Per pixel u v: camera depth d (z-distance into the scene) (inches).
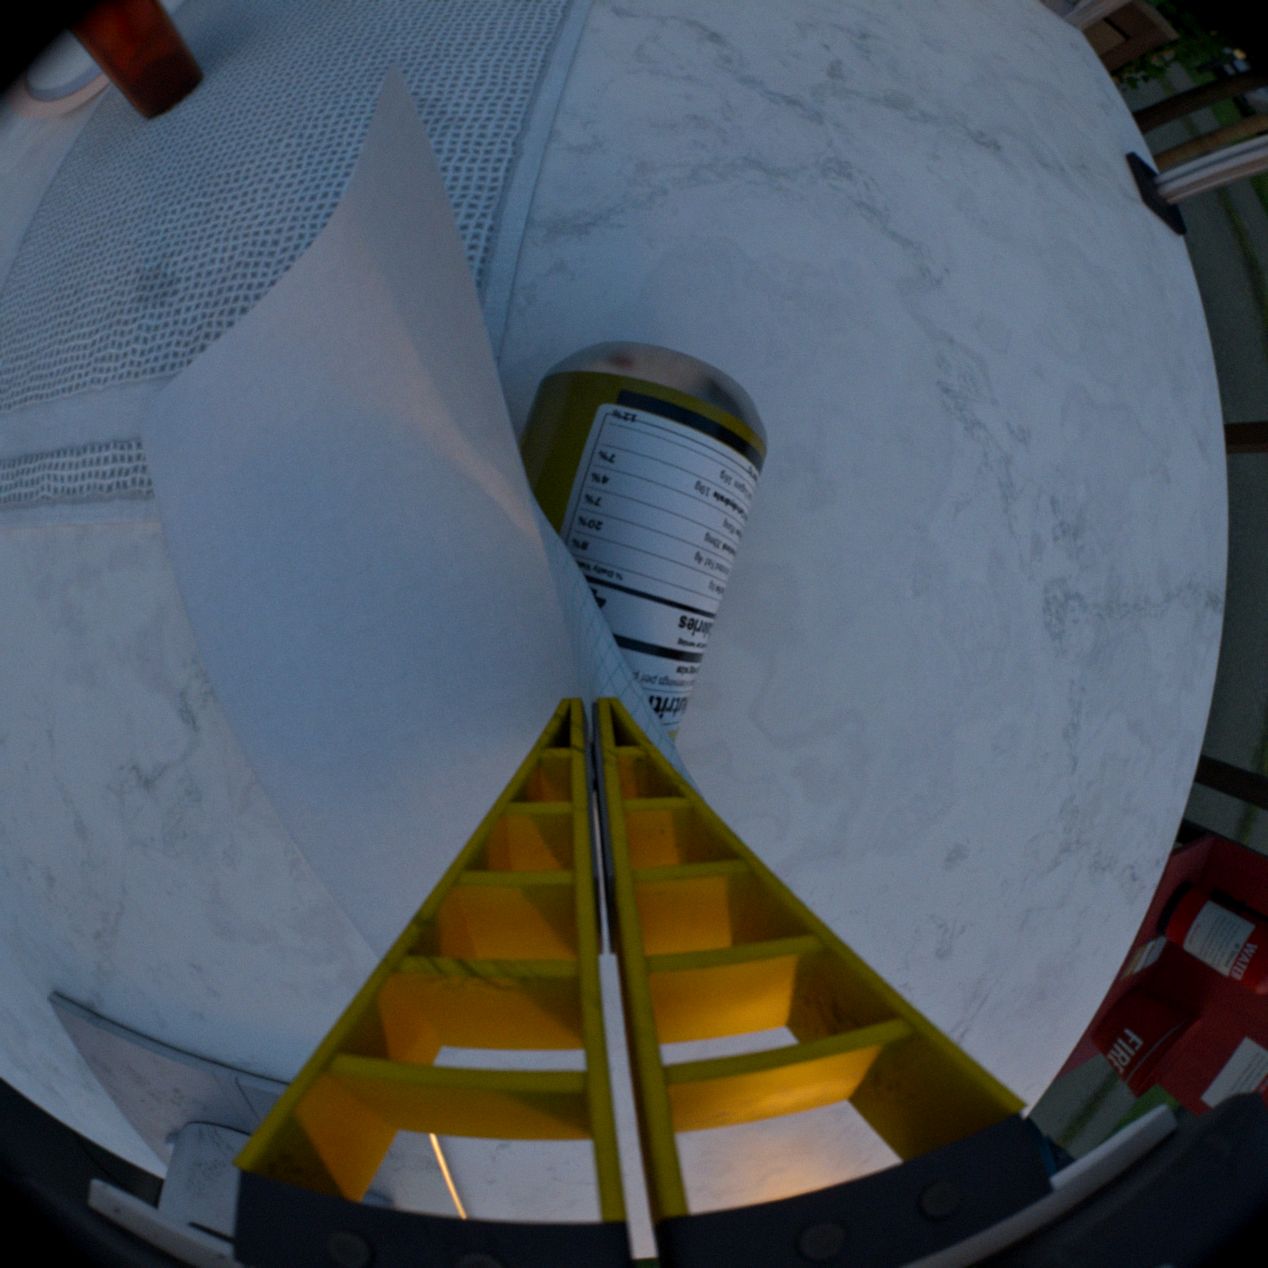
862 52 6.77
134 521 5.97
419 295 3.58
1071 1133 79.06
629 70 6.27
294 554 5.32
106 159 4.12
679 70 6.40
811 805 8.60
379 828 5.60
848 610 8.24
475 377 3.61
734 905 3.03
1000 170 7.70
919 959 9.74
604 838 3.16
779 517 7.86
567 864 3.53
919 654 8.59
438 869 5.72
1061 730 9.57
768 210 7.14
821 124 6.99
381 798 5.49
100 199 4.42
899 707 8.65
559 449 5.02
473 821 5.44
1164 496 9.55
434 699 5.20
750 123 6.81
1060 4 6.37
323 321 4.45
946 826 9.25
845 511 8.02
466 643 5.16
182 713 6.63
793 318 7.48
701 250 7.09
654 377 4.80
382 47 5.18
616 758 3.86
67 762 6.17
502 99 5.95
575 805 3.36
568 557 4.49
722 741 8.17
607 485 4.89
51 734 6.03
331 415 4.92
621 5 5.86
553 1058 8.55
